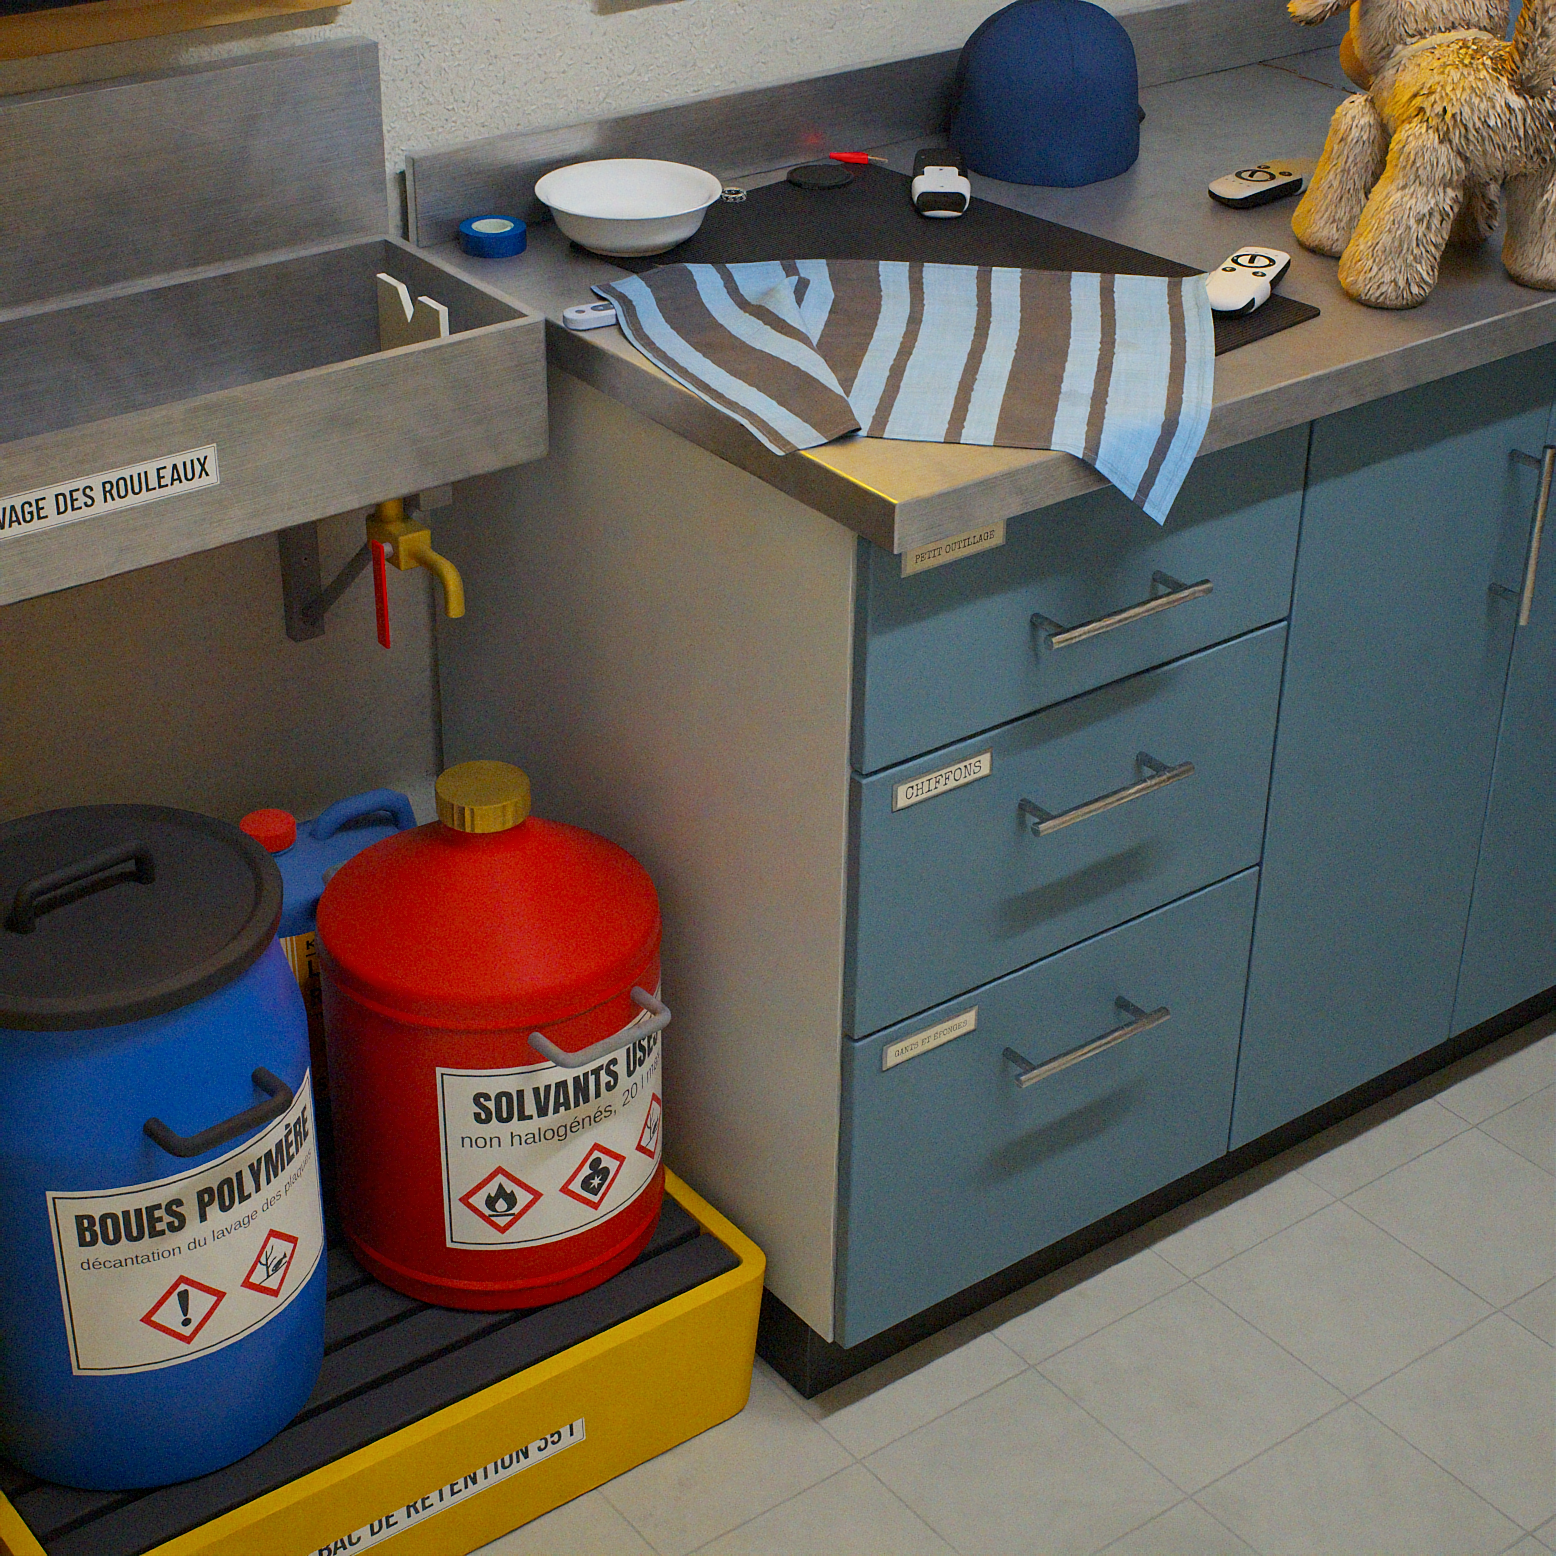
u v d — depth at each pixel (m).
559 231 2.402
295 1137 2.060
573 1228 2.268
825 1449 2.381
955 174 2.472
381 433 2.111
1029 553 2.070
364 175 2.299
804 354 2.116
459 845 2.191
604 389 2.180
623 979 2.194
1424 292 2.254
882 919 2.138
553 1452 2.270
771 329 2.172
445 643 2.547
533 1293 2.284
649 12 2.444
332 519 2.456
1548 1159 2.747
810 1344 2.403
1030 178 2.527
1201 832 2.347
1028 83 2.490
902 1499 2.331
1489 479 2.395
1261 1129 2.597
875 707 2.035
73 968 1.934
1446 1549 2.289
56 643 2.336
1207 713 2.284
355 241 2.313
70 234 2.160
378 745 2.592
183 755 2.461
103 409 2.226
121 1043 1.917
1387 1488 2.349
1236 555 2.223
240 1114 1.942
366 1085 2.215
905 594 2.006
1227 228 2.432
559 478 2.288
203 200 2.218
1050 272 2.315
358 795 2.456
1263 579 2.257
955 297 2.259
